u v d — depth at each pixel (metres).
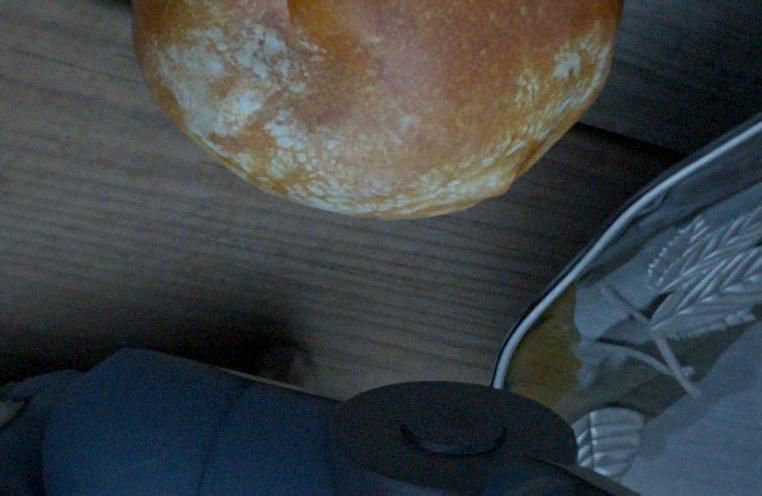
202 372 0.112
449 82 0.301
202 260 0.432
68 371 0.136
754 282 0.422
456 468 0.101
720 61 0.393
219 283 0.441
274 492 0.104
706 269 0.407
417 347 0.474
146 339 0.457
